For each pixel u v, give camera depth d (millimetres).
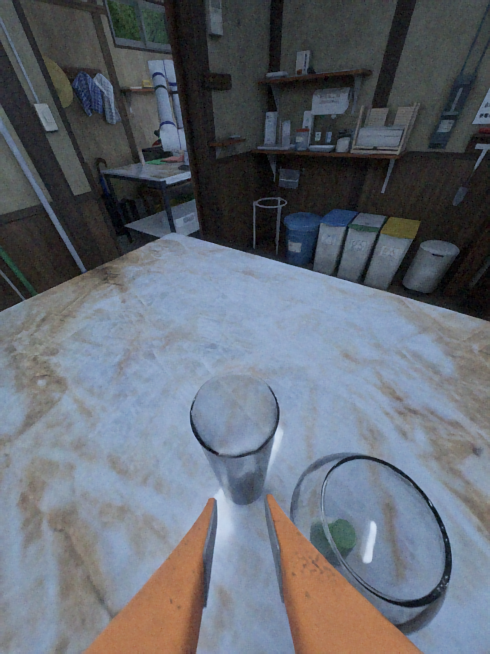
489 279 1527
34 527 259
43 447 322
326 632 54
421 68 1500
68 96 2453
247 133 2033
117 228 3237
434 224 1915
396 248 1808
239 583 221
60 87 2326
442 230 1907
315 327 472
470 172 1636
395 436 312
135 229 2842
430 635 194
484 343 421
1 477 297
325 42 1678
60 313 544
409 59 1507
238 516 258
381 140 1619
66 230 1225
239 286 593
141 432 332
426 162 1735
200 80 1504
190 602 66
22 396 384
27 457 314
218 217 2130
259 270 646
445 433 312
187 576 74
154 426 337
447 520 247
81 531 255
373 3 1461
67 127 1073
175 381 392
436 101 1542
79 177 1185
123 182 3291
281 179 2346
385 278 1992
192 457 305
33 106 961
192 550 86
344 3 1526
